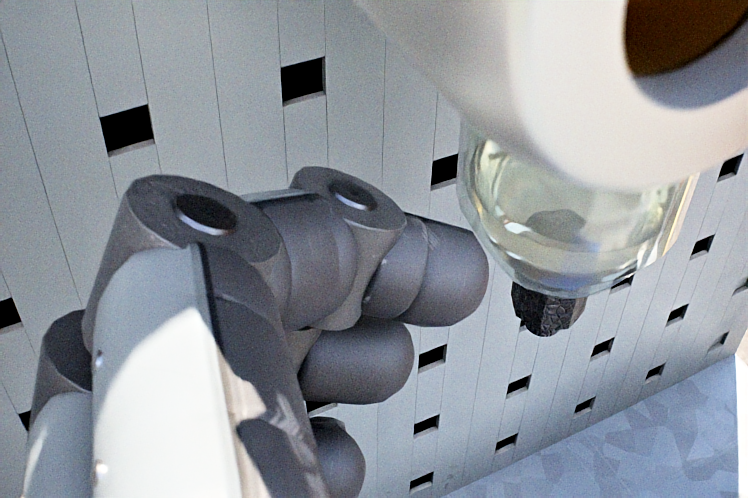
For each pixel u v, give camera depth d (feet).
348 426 0.925
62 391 0.304
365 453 0.979
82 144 0.548
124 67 0.528
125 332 0.234
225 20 0.544
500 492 1.162
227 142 0.608
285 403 0.222
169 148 0.586
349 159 0.678
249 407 0.210
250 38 0.562
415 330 0.870
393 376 0.428
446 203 0.769
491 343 0.958
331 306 0.347
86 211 0.583
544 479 1.180
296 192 0.344
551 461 1.201
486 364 0.982
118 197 0.590
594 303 1.015
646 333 1.138
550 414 1.150
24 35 0.479
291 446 0.207
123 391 0.216
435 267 0.376
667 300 1.107
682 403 1.281
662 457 1.213
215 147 0.606
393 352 0.426
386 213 0.369
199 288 0.247
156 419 0.202
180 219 0.278
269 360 0.234
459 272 0.383
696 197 0.977
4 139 0.515
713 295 1.169
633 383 1.222
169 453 0.192
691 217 1.000
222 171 0.623
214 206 0.293
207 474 0.187
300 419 0.224
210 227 0.279
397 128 0.681
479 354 0.961
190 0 0.522
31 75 0.498
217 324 0.234
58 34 0.490
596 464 1.200
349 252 0.342
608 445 1.223
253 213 0.306
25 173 0.539
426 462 1.066
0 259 0.570
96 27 0.501
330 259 0.330
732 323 1.267
